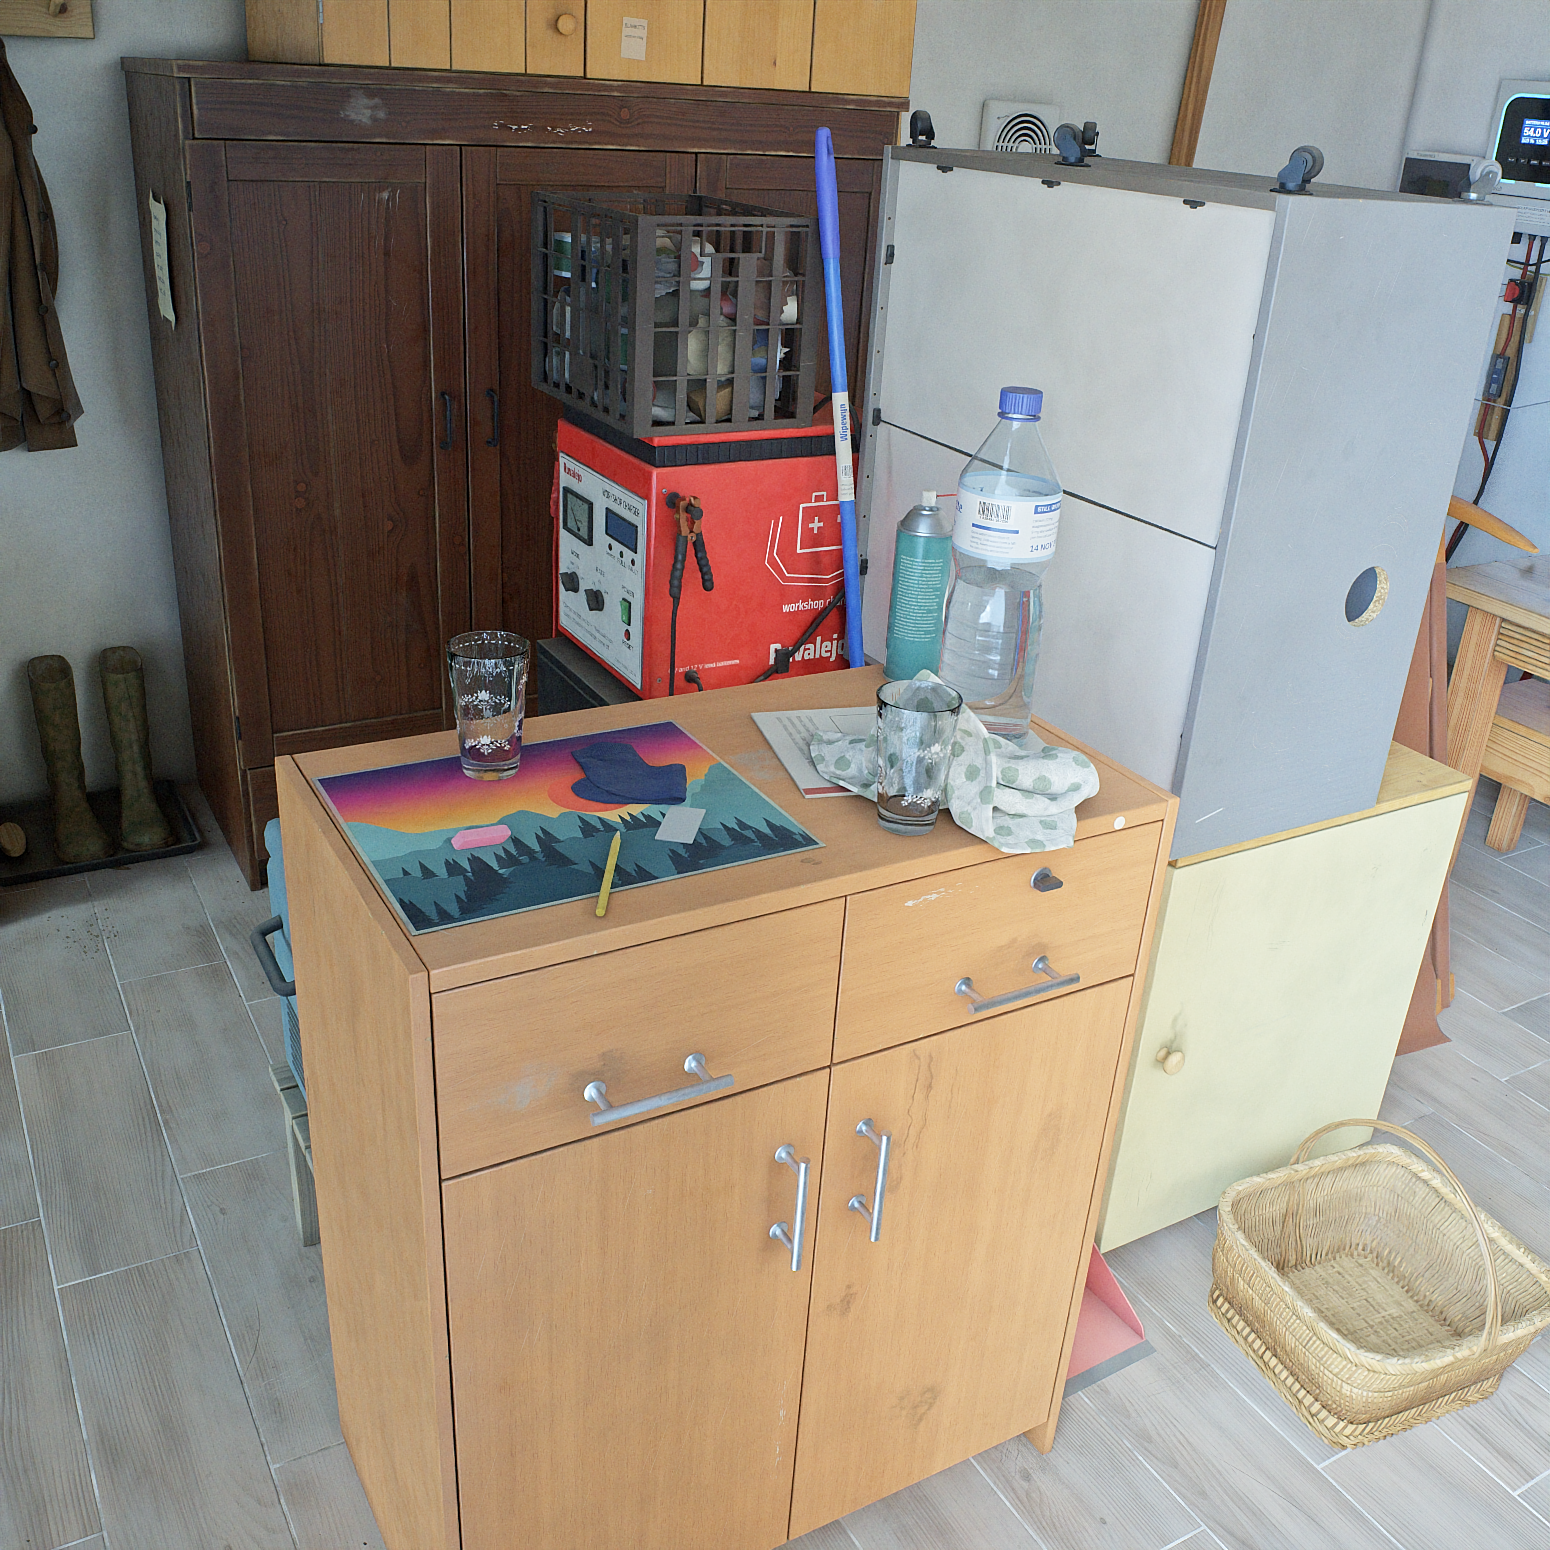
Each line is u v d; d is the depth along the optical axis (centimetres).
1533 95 415.5
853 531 228.8
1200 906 197.0
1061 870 147.8
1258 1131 227.1
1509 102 422.0
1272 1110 226.8
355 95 256.7
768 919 131.0
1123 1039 164.2
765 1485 164.1
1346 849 209.0
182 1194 226.0
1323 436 171.9
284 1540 173.5
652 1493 154.7
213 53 294.8
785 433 228.2
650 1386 147.8
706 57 284.8
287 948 189.7
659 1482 154.6
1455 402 181.4
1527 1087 272.1
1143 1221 220.8
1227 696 181.4
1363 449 176.3
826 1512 172.2
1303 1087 228.7
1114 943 156.7
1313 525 177.1
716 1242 144.2
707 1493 159.4
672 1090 128.7
